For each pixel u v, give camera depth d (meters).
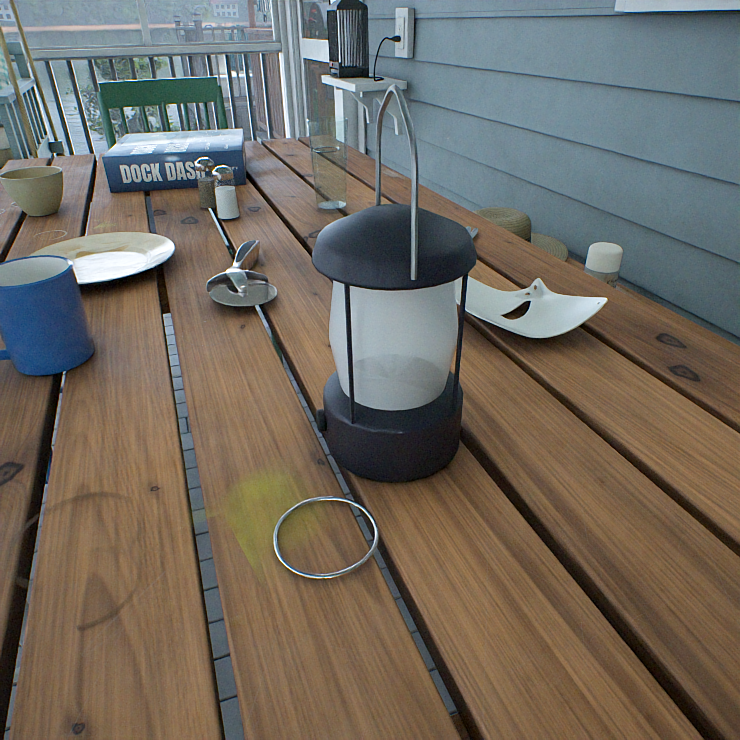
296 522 0.391
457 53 2.113
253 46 3.857
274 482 0.426
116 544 0.377
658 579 0.347
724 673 0.297
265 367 0.567
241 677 0.300
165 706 0.288
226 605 0.337
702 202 1.288
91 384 0.545
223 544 0.376
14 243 0.900
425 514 0.396
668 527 0.382
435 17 2.205
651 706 0.284
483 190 2.132
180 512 0.401
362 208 1.034
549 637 0.316
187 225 0.964
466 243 0.359
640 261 1.488
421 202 1.061
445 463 0.431
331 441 0.435
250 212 1.024
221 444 0.465
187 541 0.379
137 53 3.652
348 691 0.293
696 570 0.353
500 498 0.408
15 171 1.027
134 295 0.721
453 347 0.397
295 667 0.304
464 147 2.195
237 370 0.563
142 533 0.385
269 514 0.398
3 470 0.442
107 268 0.788
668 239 1.399
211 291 0.685
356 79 2.603
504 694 0.290
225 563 0.363
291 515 0.397
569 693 0.290
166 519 0.396
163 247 0.827
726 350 0.581
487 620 0.326
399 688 0.294
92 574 0.357
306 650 0.312
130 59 3.693
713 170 1.241
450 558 0.363
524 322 0.633
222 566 0.361
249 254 0.774
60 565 0.364
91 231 0.945
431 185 2.534
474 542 0.374
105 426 0.488
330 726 0.278
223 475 0.433
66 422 0.494
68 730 0.279
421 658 0.308
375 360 0.375
